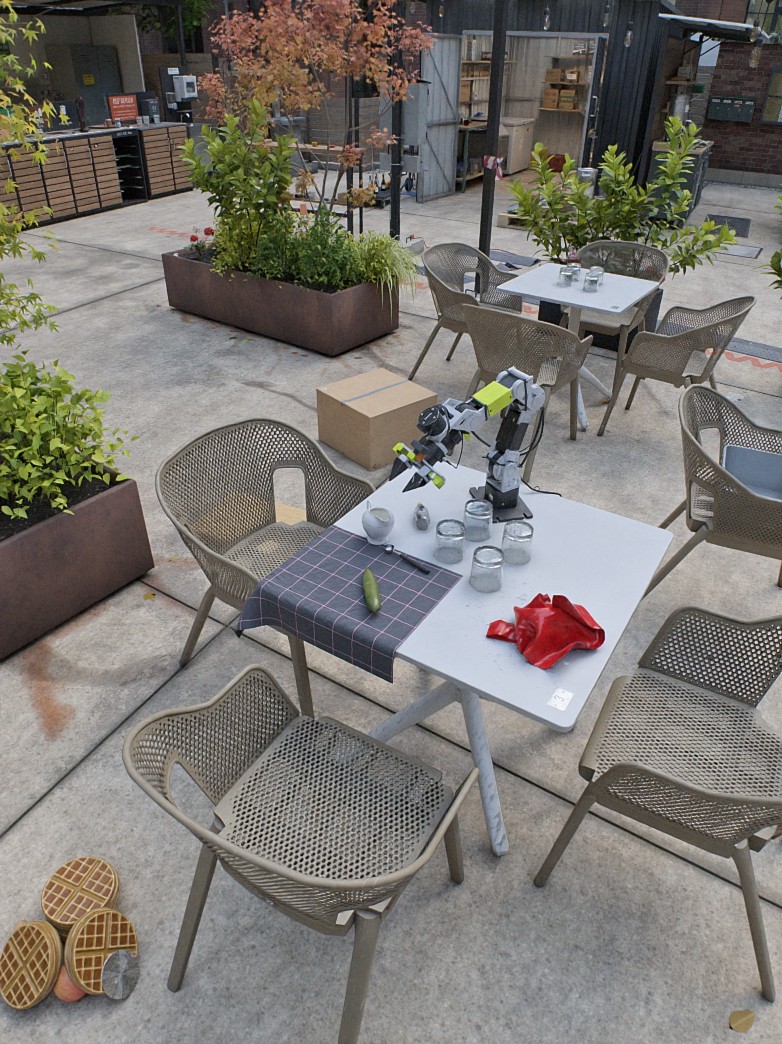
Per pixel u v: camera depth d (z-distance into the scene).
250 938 1.733
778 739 1.711
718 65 11.564
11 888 1.817
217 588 2.145
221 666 2.501
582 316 4.408
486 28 9.352
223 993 1.626
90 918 1.614
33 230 8.277
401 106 6.780
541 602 1.539
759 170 12.054
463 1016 1.596
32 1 9.615
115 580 2.768
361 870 1.434
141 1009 1.591
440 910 1.801
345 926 1.340
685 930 1.762
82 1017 1.572
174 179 10.175
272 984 1.645
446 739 2.259
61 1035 1.540
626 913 1.798
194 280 5.457
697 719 1.765
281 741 1.688
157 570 2.947
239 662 2.519
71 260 7.115
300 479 3.578
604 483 3.597
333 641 1.629
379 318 5.173
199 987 1.635
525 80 12.701
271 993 1.629
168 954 1.695
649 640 2.647
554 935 1.751
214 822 1.521
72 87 10.436
